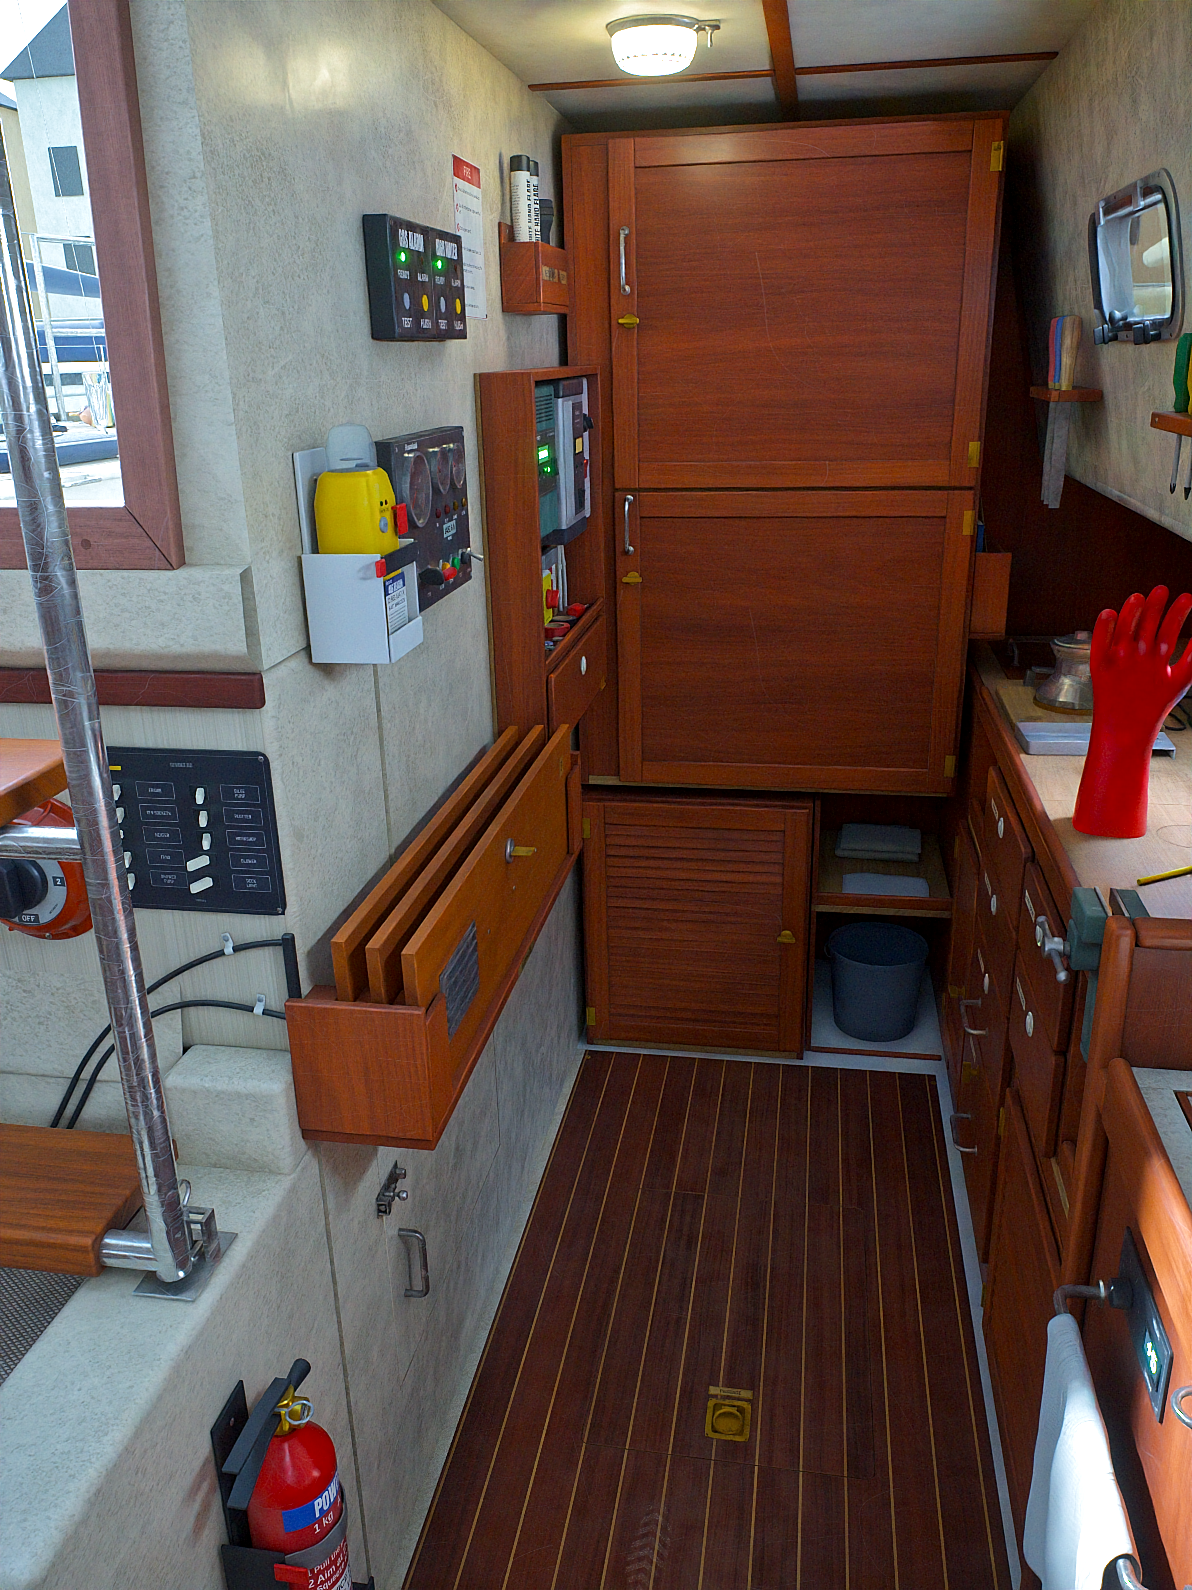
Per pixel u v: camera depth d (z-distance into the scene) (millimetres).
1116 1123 1057
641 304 2316
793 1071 2753
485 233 1856
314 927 1305
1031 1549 1161
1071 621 2851
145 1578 1007
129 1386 1012
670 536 2454
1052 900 1604
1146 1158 964
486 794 1649
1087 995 1322
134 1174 1187
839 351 2285
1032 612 2859
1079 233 1988
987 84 2161
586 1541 1678
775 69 1970
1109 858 1625
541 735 1935
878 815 3090
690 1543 1672
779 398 2331
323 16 1243
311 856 1290
